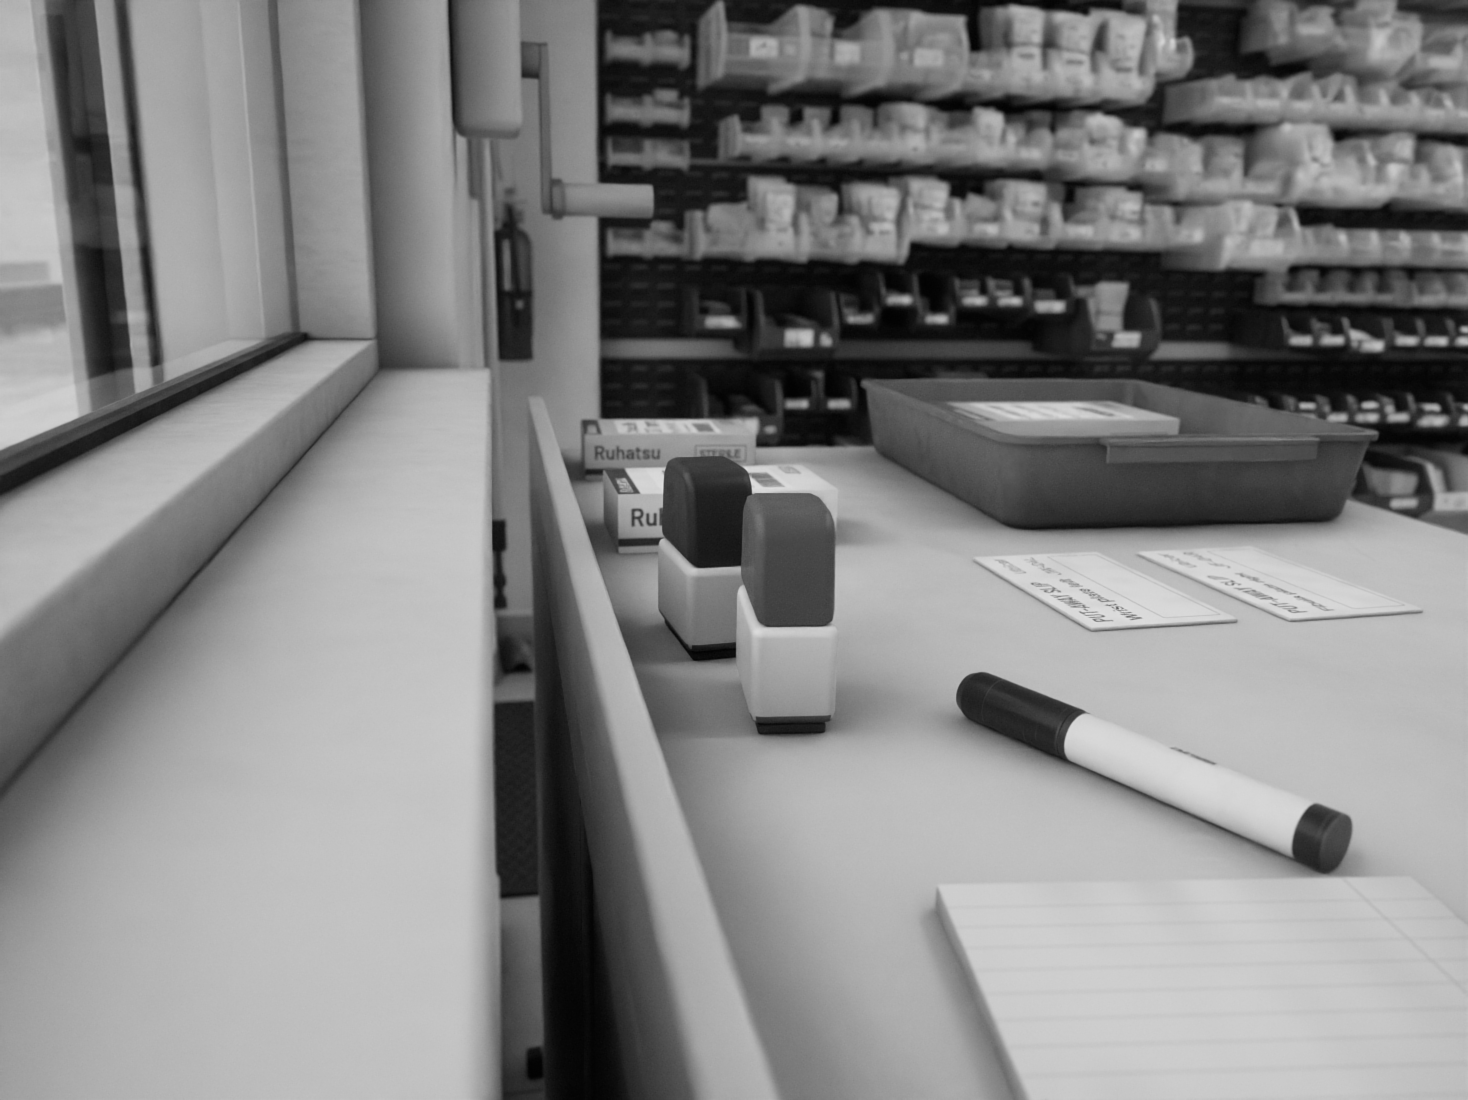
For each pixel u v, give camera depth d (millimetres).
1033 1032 243
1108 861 327
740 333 3144
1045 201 3438
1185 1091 227
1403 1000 257
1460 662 498
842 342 3469
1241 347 3742
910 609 557
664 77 3184
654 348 3359
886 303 3180
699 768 381
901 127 3142
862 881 314
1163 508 732
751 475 698
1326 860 321
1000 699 406
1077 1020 248
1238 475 733
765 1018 257
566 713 501
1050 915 287
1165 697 451
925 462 858
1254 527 744
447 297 832
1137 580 607
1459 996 258
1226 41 3475
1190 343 3702
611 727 299
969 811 355
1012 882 315
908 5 3271
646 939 227
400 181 807
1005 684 411
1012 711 401
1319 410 3538
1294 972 266
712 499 468
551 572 611
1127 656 497
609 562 629
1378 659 500
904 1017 258
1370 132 3650
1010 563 635
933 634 520
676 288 3326
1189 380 3727
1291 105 3282
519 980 1786
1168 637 523
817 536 396
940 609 558
